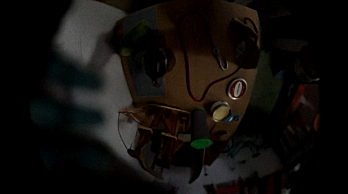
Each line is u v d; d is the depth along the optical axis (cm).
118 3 15.3
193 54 24.9
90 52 15.8
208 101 32.9
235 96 28.1
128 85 35.4
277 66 58.9
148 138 20.8
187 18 18.7
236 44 19.7
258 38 15.6
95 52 17.7
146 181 43.8
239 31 17.0
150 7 17.2
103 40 19.3
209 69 26.5
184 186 89.1
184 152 55.2
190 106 35.7
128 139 35.8
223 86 28.5
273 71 70.5
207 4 14.5
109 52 23.7
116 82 29.8
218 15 16.0
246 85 24.9
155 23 20.7
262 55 67.1
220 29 18.6
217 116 32.5
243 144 131.1
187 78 29.6
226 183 77.6
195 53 24.6
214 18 17.0
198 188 82.7
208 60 25.0
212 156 59.3
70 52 9.1
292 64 6.9
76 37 9.2
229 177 85.0
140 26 18.4
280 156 60.7
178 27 20.8
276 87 79.7
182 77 29.8
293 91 46.9
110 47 23.5
